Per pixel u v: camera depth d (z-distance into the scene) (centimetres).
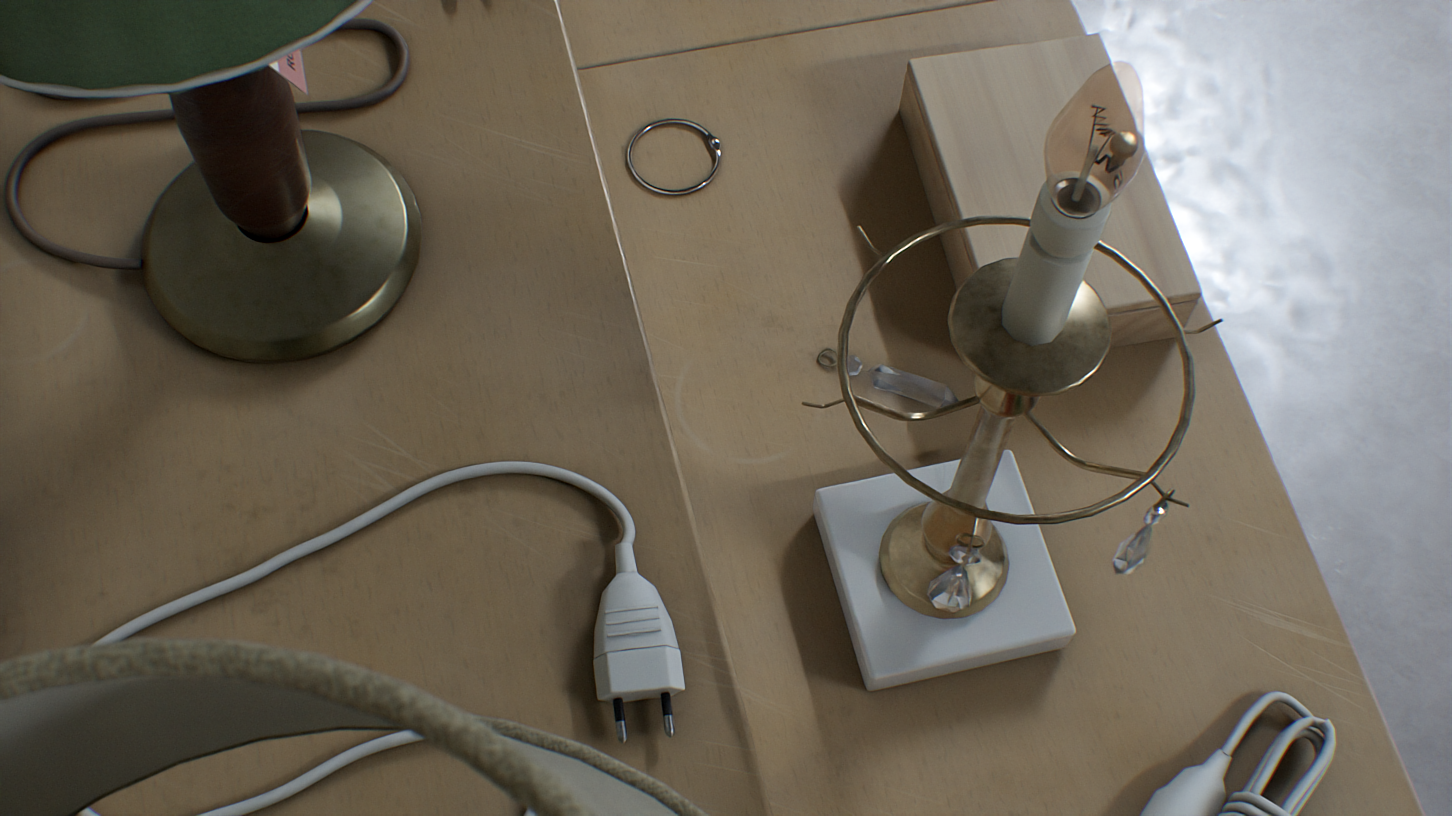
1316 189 216.0
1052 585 90.2
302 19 54.7
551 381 77.6
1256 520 95.1
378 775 69.1
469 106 84.6
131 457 75.3
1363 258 211.3
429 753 69.6
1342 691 90.6
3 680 25.9
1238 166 217.3
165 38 52.9
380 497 74.7
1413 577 191.6
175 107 68.9
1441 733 183.2
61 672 26.0
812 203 104.2
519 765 25.5
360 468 75.4
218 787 68.7
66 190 81.8
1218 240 212.0
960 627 89.0
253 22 53.7
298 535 73.8
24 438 75.6
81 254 79.3
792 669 90.5
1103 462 96.6
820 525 92.9
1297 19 228.9
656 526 74.4
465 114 84.4
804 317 100.5
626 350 78.4
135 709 32.6
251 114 68.5
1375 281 209.8
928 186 103.7
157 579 72.7
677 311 100.4
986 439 76.9
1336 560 192.4
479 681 71.0
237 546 73.5
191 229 78.3
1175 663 91.1
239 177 71.5
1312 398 202.0
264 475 75.1
